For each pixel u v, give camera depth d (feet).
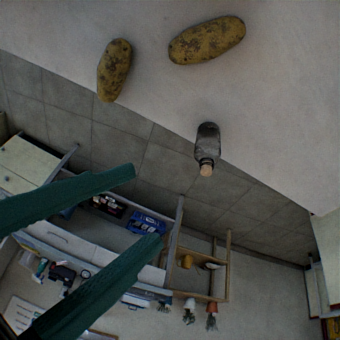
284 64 0.699
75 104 3.873
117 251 5.092
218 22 0.571
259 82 0.783
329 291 3.209
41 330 0.180
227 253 5.778
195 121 0.992
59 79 3.460
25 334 0.179
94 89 0.938
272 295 6.510
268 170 1.138
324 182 1.118
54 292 3.586
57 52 0.799
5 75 3.453
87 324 0.227
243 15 0.599
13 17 0.652
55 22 0.685
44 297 3.388
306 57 0.651
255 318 5.528
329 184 1.121
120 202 4.516
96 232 5.128
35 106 4.043
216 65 0.769
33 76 3.444
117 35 0.727
